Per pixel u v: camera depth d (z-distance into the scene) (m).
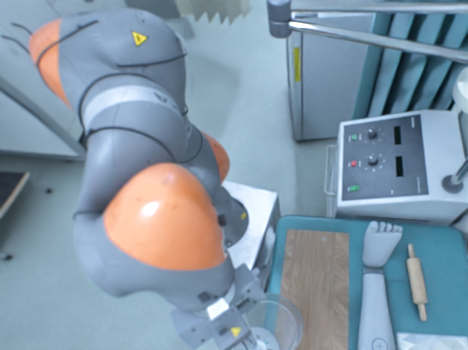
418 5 0.664
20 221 1.848
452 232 1.136
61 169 2.006
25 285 1.694
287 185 2.003
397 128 1.200
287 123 2.227
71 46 0.521
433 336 0.978
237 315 0.428
